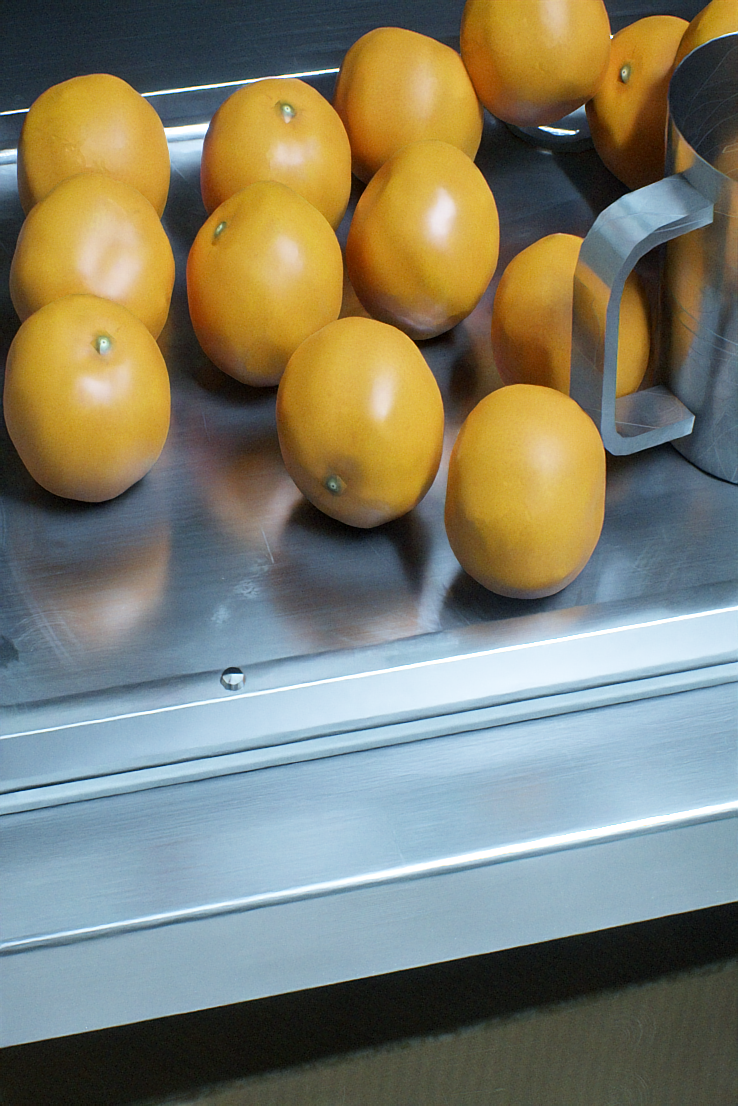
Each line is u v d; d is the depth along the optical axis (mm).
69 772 852
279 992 855
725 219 892
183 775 859
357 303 1013
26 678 878
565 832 852
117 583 909
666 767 872
